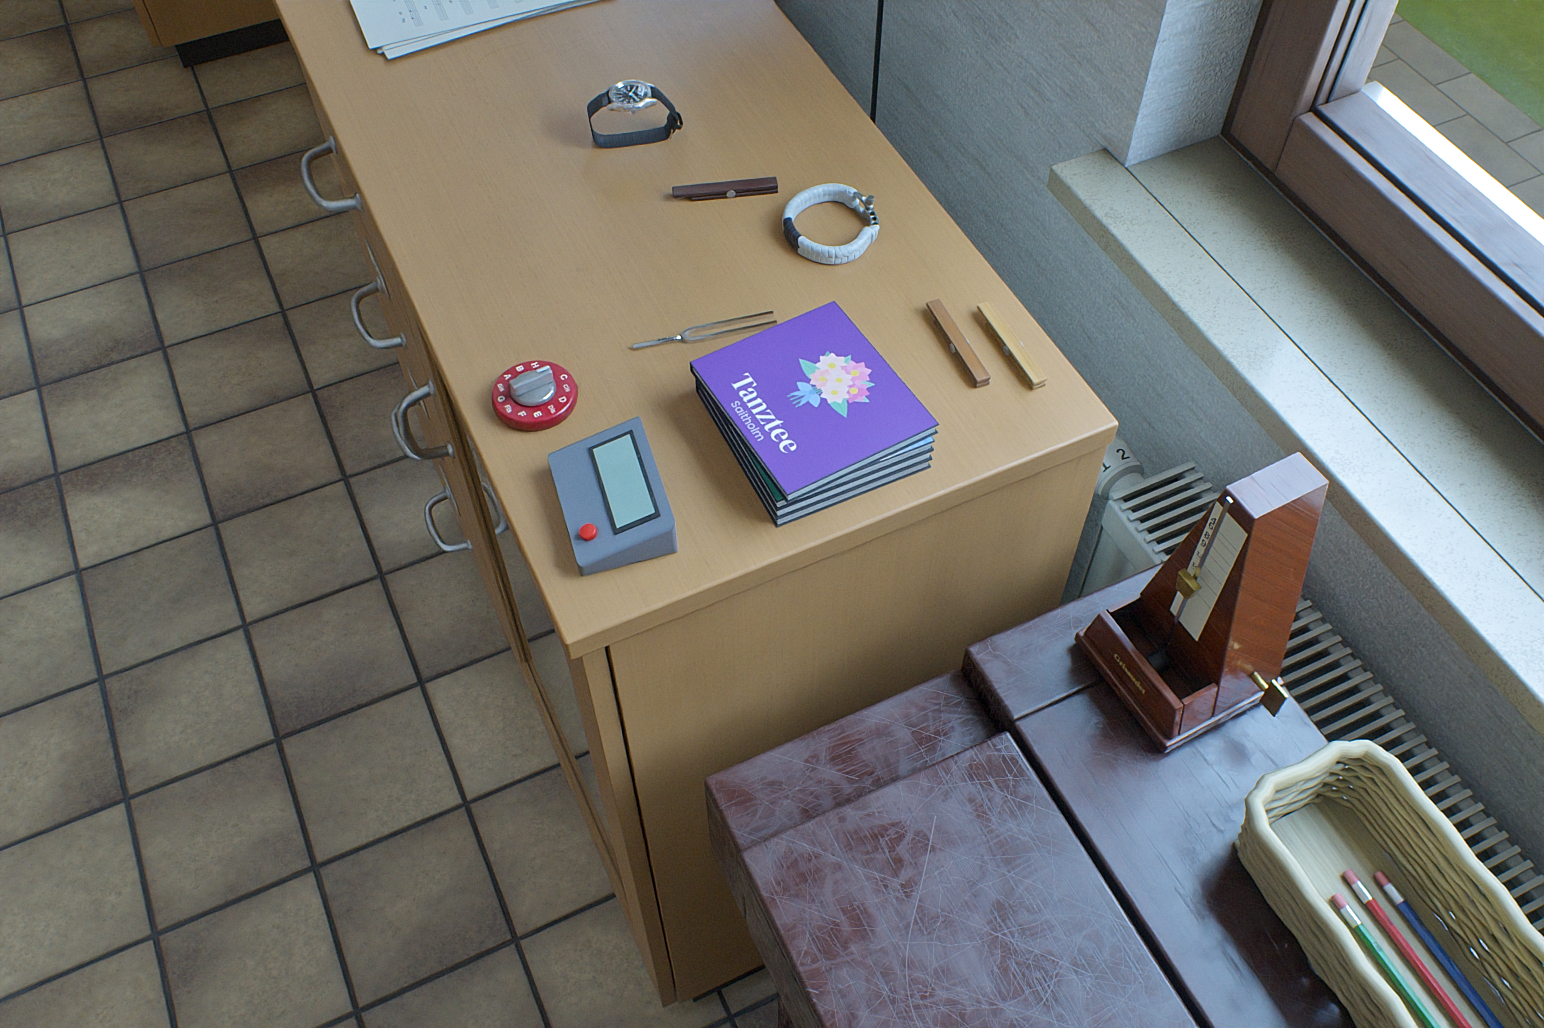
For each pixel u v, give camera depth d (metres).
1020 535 1.094
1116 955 0.907
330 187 2.559
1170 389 1.280
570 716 1.806
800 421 0.966
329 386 2.270
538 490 0.982
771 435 0.958
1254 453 1.195
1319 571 1.170
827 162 1.193
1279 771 0.906
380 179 1.182
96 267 2.435
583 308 1.090
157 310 2.371
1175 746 0.984
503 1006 1.671
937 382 1.042
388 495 2.133
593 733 1.084
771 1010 1.667
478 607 2.011
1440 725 1.097
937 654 1.193
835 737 1.029
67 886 1.763
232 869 1.775
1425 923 0.911
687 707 1.061
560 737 1.724
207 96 2.720
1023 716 1.010
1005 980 0.897
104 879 1.768
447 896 1.753
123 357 2.306
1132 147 1.204
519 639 1.737
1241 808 0.965
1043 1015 0.884
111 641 1.979
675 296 1.097
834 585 1.020
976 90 1.414
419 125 1.225
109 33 2.843
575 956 1.707
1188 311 1.112
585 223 1.148
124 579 2.042
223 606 2.013
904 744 1.026
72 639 1.981
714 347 1.064
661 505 0.933
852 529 0.962
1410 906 0.918
